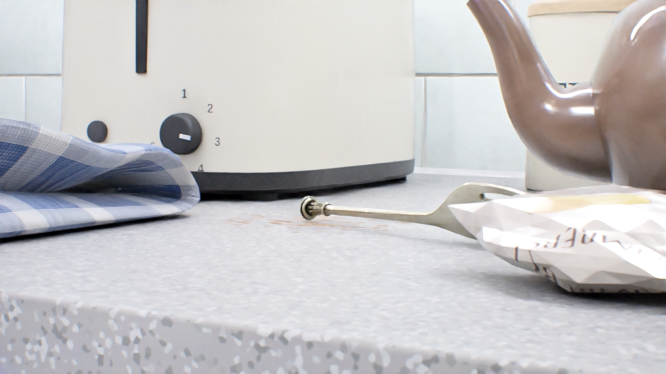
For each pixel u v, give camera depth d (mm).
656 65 498
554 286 372
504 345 280
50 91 1180
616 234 343
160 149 552
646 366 259
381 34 781
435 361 273
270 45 664
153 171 570
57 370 337
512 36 552
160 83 673
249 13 658
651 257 335
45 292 347
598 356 269
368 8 761
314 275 389
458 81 942
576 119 537
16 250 442
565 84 741
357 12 745
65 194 530
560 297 351
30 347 343
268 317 312
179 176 574
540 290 363
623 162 522
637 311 329
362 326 301
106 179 582
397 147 814
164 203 569
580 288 345
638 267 331
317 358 290
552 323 309
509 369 263
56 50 1173
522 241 359
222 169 662
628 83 509
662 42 499
